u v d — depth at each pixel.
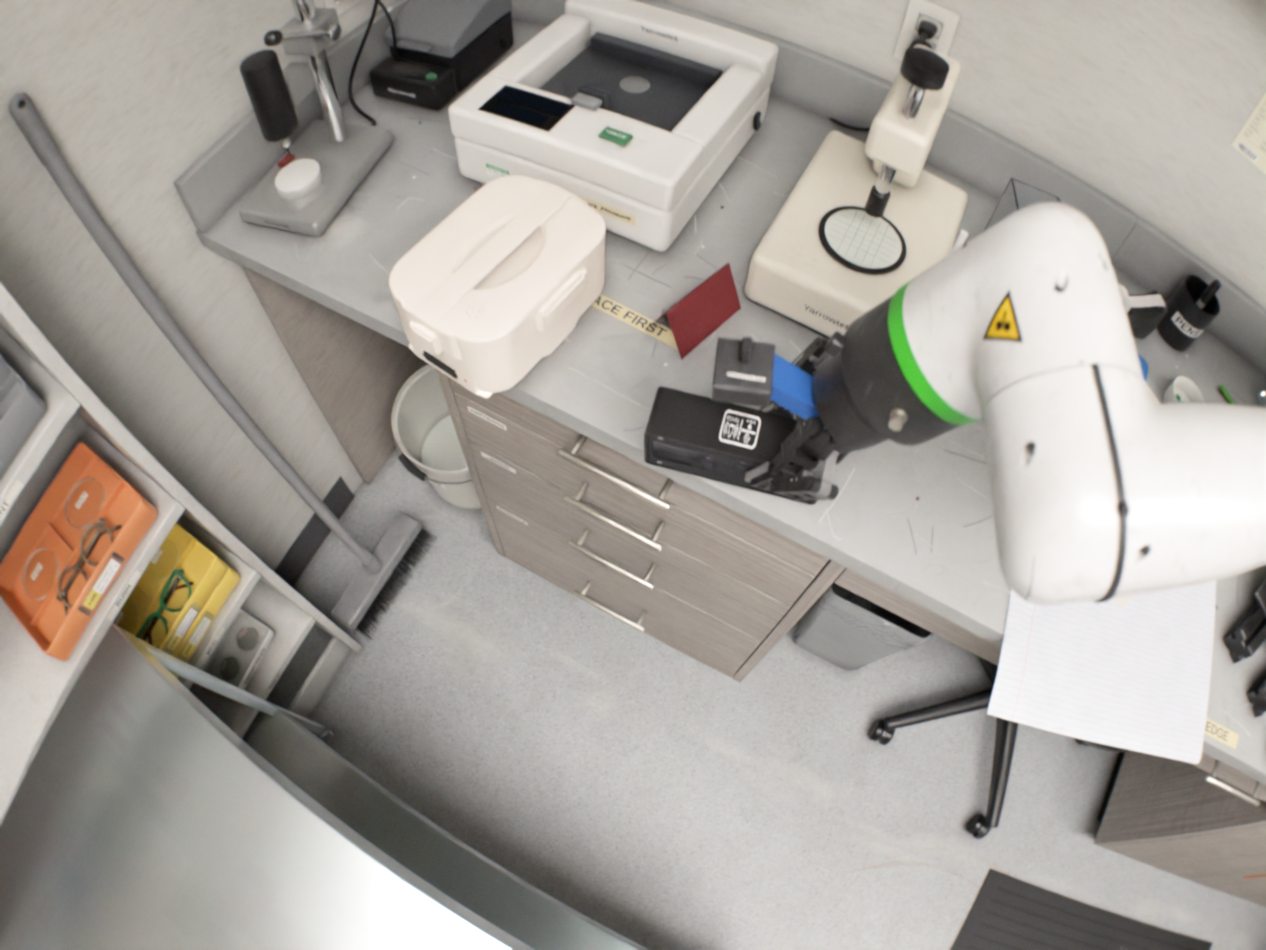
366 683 1.544
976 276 0.395
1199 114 0.670
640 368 0.828
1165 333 0.877
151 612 0.974
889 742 1.479
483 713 1.529
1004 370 0.371
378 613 1.612
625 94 0.911
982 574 0.735
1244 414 0.309
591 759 1.495
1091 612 0.715
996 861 1.384
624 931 1.336
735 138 0.910
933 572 0.735
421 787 1.454
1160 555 0.311
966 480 0.781
